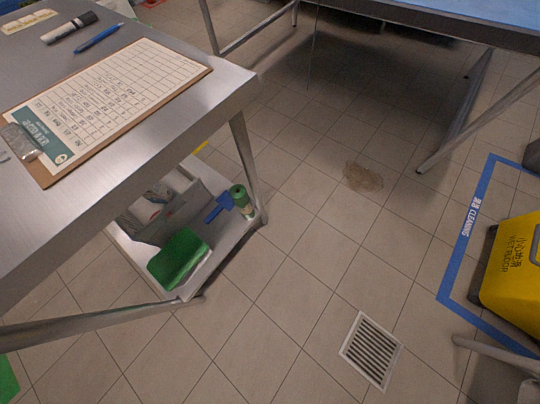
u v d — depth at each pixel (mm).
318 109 1483
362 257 981
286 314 887
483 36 610
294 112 1483
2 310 210
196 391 784
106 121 285
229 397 770
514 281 714
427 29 672
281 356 820
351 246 1009
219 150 1352
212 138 1407
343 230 1049
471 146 1252
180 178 946
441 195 1110
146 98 304
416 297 890
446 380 759
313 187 1179
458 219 1042
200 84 319
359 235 1032
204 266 763
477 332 821
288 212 1114
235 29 2120
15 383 826
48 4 512
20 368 850
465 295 883
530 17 588
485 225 1020
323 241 1028
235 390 779
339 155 1277
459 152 1236
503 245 843
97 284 992
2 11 949
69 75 352
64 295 976
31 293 989
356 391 758
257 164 1280
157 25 2263
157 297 949
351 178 1191
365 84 1586
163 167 277
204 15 1286
